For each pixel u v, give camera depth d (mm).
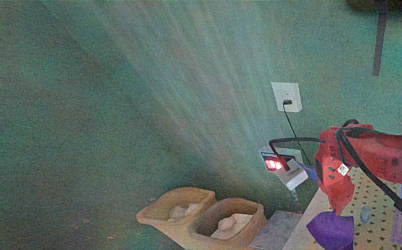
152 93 734
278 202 1167
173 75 653
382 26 431
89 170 720
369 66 500
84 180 713
